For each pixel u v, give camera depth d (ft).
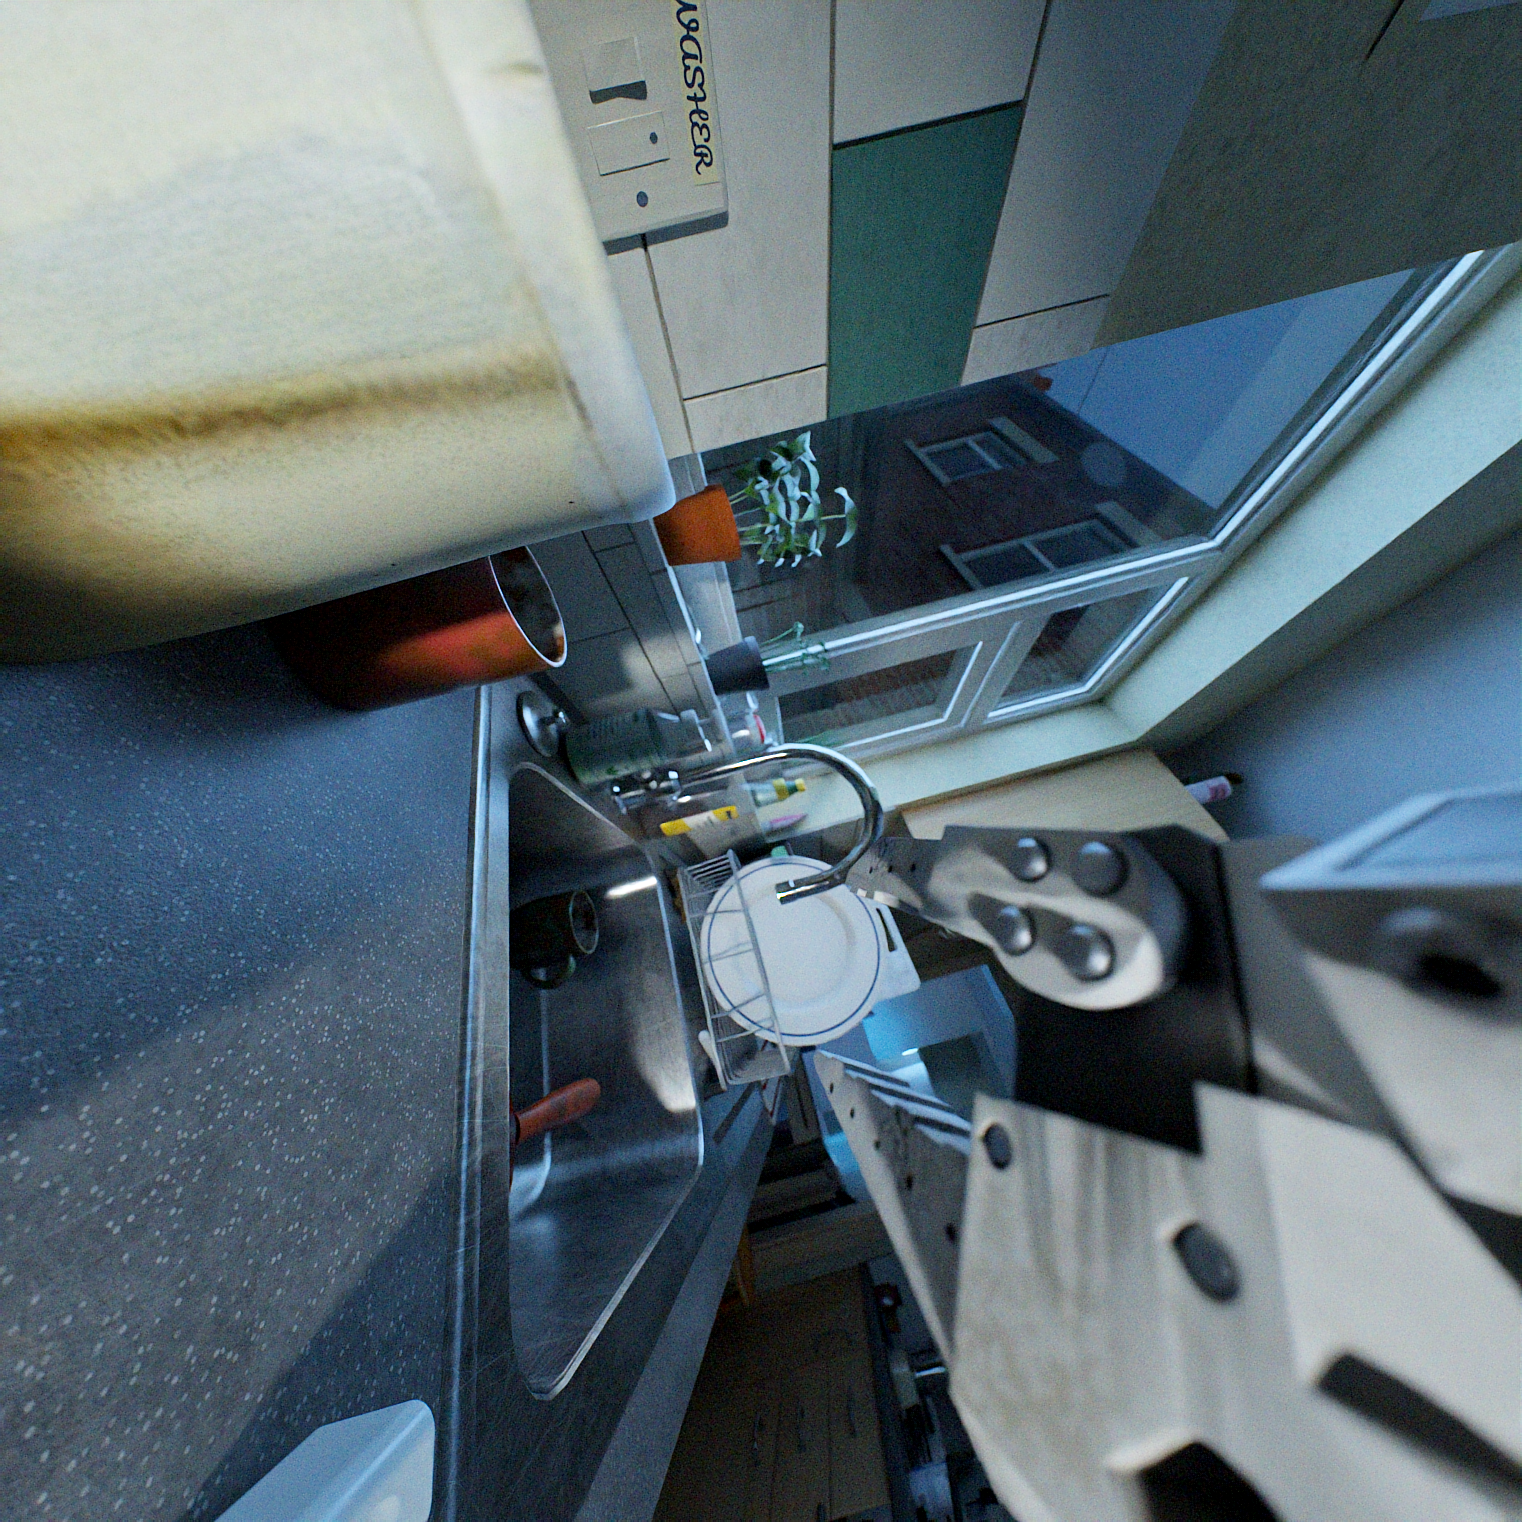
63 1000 0.386
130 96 0.206
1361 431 2.384
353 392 0.278
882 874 0.382
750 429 1.167
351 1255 0.529
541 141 0.228
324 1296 0.493
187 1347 0.392
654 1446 0.934
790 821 4.203
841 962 2.359
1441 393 2.114
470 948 0.857
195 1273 0.409
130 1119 0.401
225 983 0.495
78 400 0.253
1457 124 1.006
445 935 0.822
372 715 0.819
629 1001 2.023
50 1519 0.312
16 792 0.397
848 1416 4.722
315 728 0.700
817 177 0.832
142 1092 0.413
